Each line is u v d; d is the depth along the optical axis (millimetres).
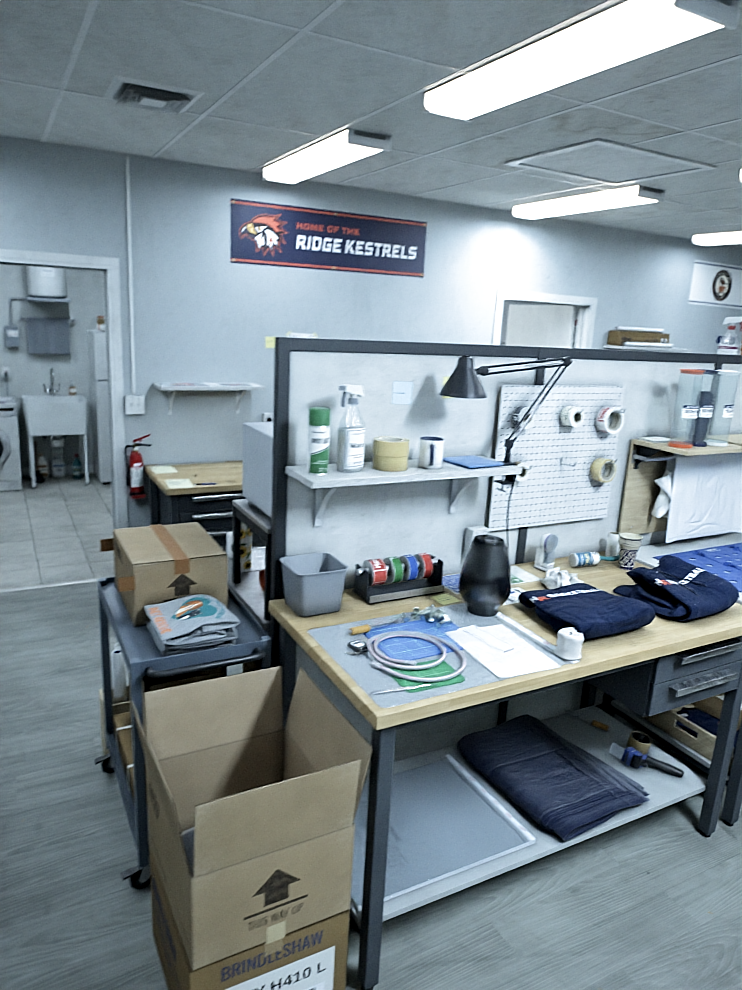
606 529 3024
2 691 3348
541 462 2712
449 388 2253
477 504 2654
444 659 1963
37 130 3702
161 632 2105
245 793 1542
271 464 2332
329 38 2270
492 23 2092
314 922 1765
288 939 1738
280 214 4695
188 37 2325
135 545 2421
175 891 1716
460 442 2547
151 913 2165
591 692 3109
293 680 2355
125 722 2701
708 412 2803
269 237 4698
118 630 2225
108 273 4283
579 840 2312
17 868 2306
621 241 6146
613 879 2400
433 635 2120
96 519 6105
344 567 2246
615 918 2239
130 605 2340
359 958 1947
